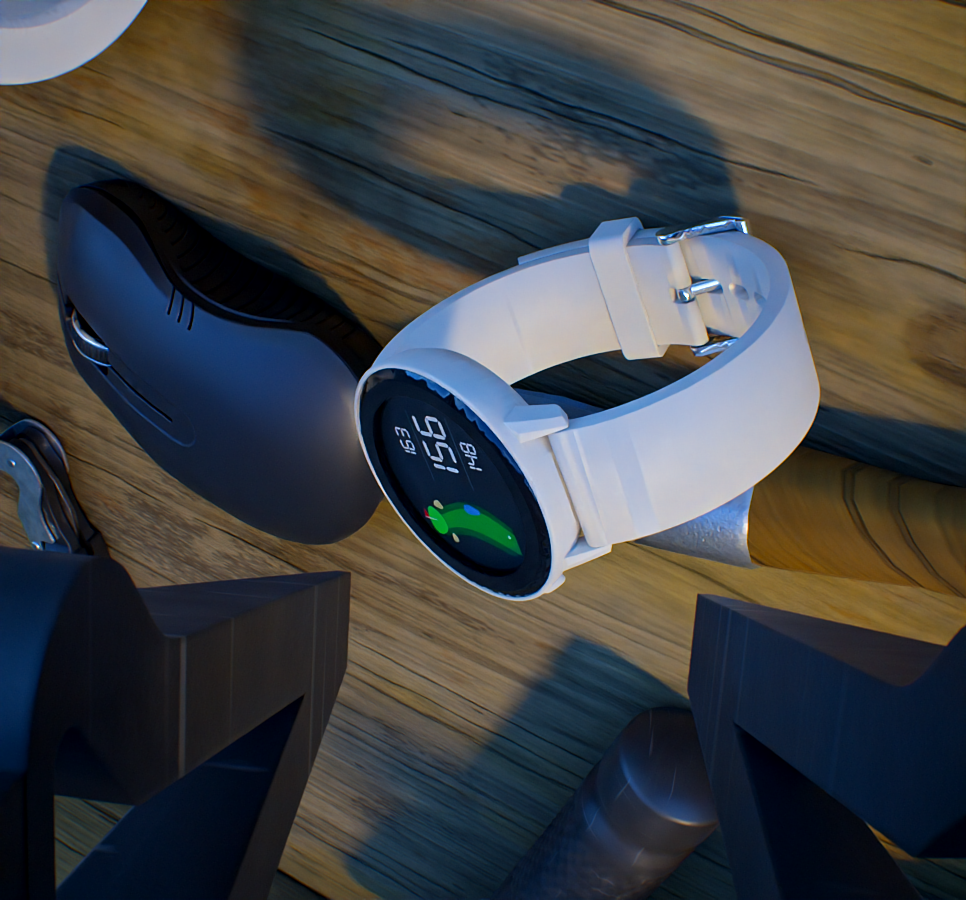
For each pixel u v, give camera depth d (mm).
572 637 344
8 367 406
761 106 240
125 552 429
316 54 284
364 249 307
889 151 233
